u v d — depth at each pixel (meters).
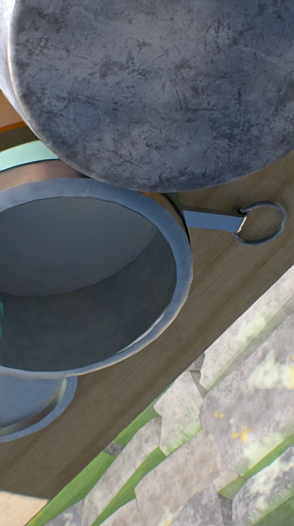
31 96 0.327
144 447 1.597
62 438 0.716
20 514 0.761
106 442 0.726
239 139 0.355
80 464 0.736
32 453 0.721
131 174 0.353
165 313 0.490
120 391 0.696
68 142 0.340
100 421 0.711
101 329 0.522
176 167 0.356
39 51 0.318
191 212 0.595
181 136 0.349
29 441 0.713
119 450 1.697
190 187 0.363
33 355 0.514
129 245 0.530
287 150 0.363
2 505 0.751
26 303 0.536
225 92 0.342
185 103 0.341
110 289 0.535
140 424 1.658
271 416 1.440
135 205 0.447
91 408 0.702
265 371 1.474
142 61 0.328
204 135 0.351
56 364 0.512
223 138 0.353
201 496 1.475
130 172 0.353
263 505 1.415
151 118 0.342
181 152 0.353
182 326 0.667
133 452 1.618
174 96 0.339
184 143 0.351
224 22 0.327
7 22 0.312
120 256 0.534
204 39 0.329
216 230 0.622
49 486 0.746
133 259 0.535
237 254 0.637
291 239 0.636
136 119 0.341
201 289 0.650
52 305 0.537
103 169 0.350
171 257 0.507
